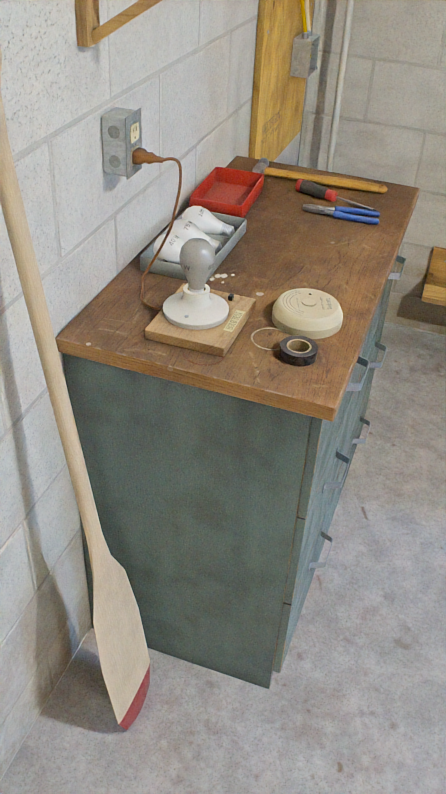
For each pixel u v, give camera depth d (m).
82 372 1.307
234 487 1.342
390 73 2.393
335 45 2.399
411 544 2.040
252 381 1.181
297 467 1.263
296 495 1.301
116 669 1.471
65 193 1.176
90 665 1.708
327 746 1.580
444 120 2.420
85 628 1.750
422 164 2.525
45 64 1.031
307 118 2.572
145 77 1.347
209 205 1.627
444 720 1.636
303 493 1.295
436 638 1.805
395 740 1.596
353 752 1.571
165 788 1.495
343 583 1.926
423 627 1.829
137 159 1.254
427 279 2.679
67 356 1.297
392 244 1.585
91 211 1.275
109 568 1.367
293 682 1.697
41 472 1.337
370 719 1.632
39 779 1.496
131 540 1.534
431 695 1.684
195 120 1.627
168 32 1.386
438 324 2.848
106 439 1.384
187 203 1.710
